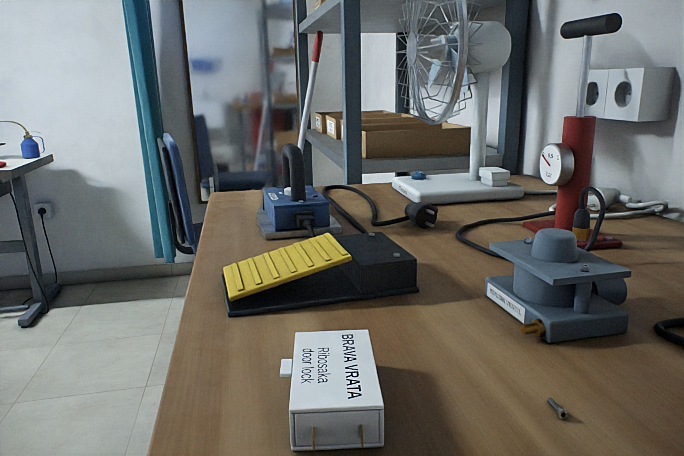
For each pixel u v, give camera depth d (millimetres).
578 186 704
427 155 1251
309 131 1904
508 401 370
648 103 806
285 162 837
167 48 2929
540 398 373
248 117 3075
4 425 1863
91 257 3136
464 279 592
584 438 332
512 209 896
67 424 1856
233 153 3110
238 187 3165
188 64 2951
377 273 541
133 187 3079
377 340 459
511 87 1195
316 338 401
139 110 2676
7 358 2315
